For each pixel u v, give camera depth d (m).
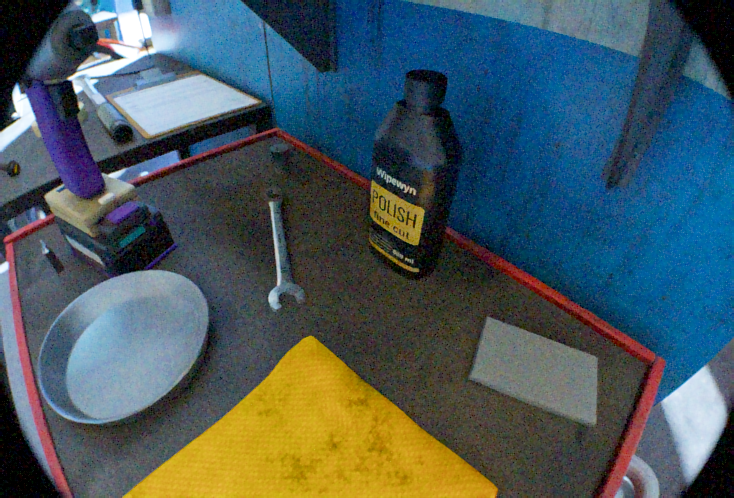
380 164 0.311
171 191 0.475
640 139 0.254
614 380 0.290
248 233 0.415
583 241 0.336
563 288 0.378
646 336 0.327
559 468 0.237
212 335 0.310
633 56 0.233
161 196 0.465
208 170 0.519
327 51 0.461
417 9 0.345
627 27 0.225
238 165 0.532
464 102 0.362
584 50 0.257
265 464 0.229
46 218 0.408
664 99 0.228
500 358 0.296
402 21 0.366
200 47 0.763
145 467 0.224
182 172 0.513
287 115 0.626
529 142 0.331
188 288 0.314
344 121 0.519
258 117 0.647
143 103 0.641
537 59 0.287
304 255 0.392
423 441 0.238
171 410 0.257
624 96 0.251
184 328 0.304
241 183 0.495
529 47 0.287
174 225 0.421
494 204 0.395
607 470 0.233
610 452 0.244
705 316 0.273
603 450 0.245
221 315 0.326
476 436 0.255
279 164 0.506
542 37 0.275
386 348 0.309
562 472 0.235
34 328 0.297
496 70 0.320
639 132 0.241
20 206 0.422
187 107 0.622
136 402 0.250
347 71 0.464
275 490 0.217
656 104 0.234
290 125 0.635
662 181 0.258
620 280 0.324
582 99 0.277
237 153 0.561
